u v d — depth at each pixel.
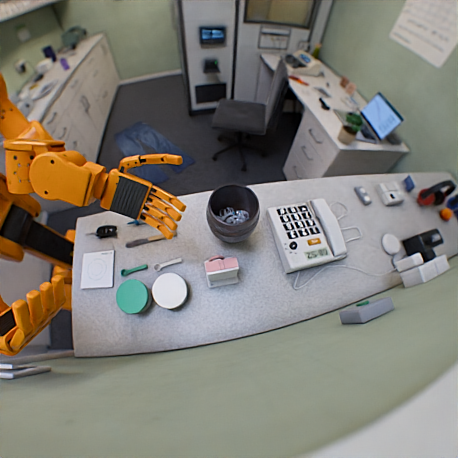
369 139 1.009
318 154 1.205
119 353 0.436
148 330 0.465
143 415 0.104
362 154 1.056
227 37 1.359
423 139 0.905
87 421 0.090
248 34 1.352
